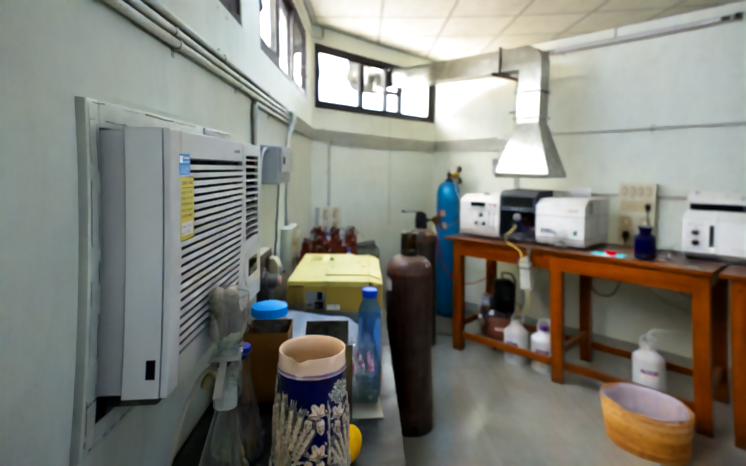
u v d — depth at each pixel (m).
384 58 4.469
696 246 3.172
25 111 0.657
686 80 3.737
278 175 1.964
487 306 4.082
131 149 0.787
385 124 4.523
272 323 1.525
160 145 0.786
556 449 2.668
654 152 3.863
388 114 4.556
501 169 3.805
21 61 0.653
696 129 3.704
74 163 0.752
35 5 0.683
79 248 0.766
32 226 0.669
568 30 4.041
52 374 0.724
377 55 4.393
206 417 1.340
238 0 1.683
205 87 1.316
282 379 0.774
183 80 1.164
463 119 4.919
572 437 2.790
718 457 2.742
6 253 0.629
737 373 2.822
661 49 3.831
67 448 0.773
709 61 3.658
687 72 3.733
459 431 2.775
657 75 3.846
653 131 3.865
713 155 3.648
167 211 0.791
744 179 3.553
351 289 1.898
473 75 4.015
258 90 1.846
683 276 2.936
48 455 0.733
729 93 3.592
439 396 3.158
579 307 3.847
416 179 4.937
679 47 3.763
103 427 0.837
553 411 3.051
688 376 3.704
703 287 2.884
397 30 3.951
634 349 3.998
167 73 1.076
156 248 0.795
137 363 0.804
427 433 2.739
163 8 1.010
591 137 4.140
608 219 3.757
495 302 4.010
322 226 3.879
